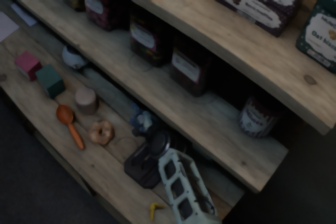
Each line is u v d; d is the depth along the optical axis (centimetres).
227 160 70.3
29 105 112.8
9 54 125.0
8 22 135.2
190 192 63.6
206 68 67.4
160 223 94.6
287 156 100.4
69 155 104.1
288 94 41.6
